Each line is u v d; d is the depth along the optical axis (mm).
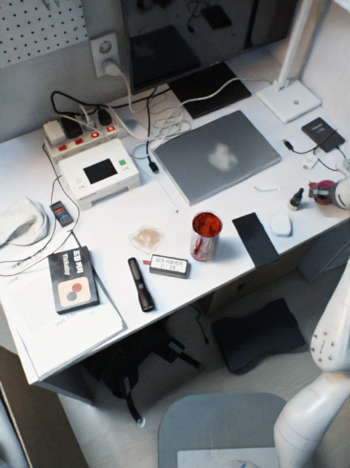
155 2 912
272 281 1764
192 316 1691
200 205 1075
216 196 1088
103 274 982
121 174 1043
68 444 1318
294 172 1125
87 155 1072
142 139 1182
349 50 1057
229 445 1203
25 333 908
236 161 1115
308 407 790
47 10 904
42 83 1080
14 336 911
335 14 1049
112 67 1104
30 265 986
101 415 1513
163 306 944
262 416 1240
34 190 1097
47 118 1185
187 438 1212
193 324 1675
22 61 1000
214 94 1241
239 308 1707
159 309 940
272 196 1088
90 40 1034
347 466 1433
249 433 1218
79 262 960
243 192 1094
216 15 1028
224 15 1041
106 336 907
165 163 1112
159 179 1114
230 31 1097
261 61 1339
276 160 1127
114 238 1028
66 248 1008
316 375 1579
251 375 1579
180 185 1077
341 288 735
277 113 1204
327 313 749
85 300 916
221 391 1552
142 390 1554
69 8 925
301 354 1617
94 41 1039
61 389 1077
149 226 1044
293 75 1302
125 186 1071
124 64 1161
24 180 1113
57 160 1121
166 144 1143
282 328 1553
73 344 896
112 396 1544
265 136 1187
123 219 1054
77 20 958
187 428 1225
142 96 1263
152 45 1007
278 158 1122
